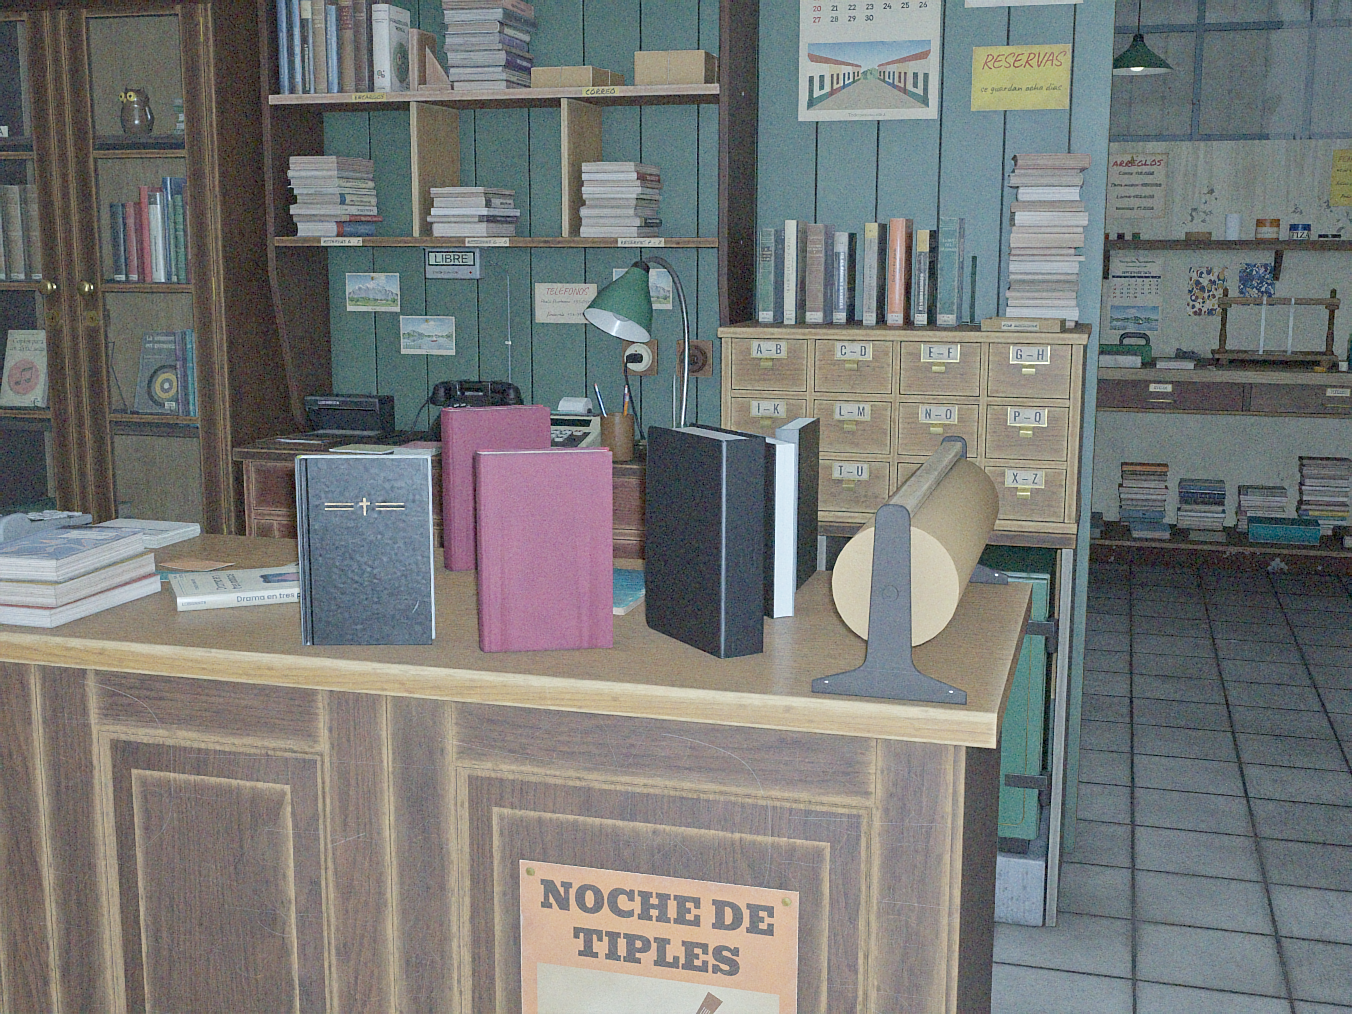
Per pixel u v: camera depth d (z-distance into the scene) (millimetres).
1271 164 6511
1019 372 3112
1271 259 6571
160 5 3528
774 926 1654
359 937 1797
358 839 1776
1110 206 6709
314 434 3819
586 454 1726
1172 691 4973
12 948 1938
